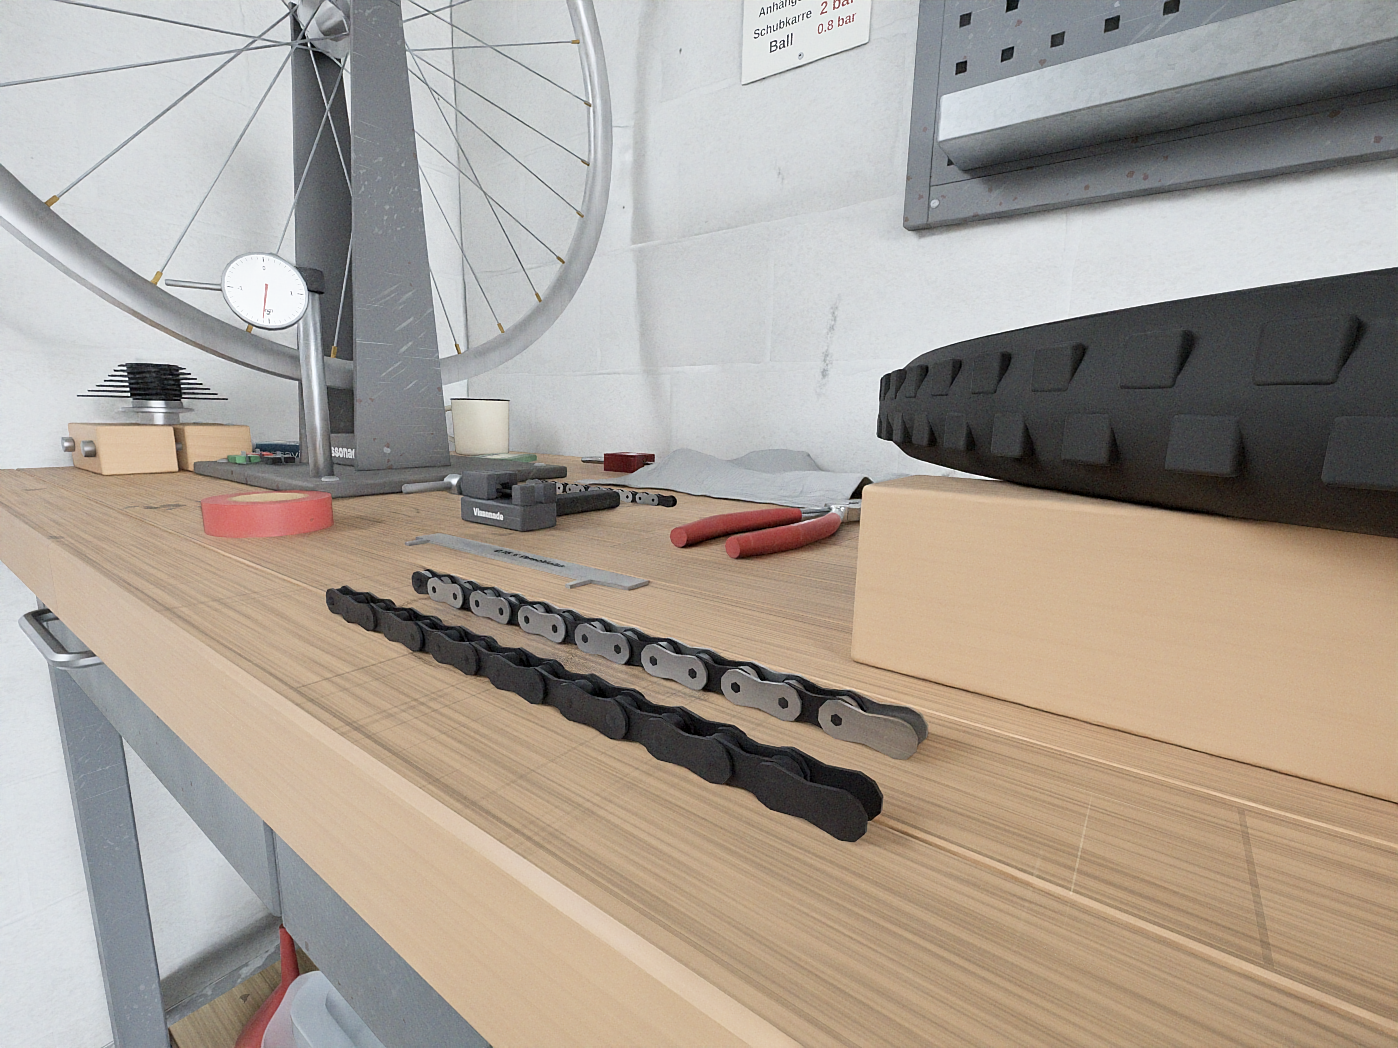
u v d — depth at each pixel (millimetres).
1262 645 122
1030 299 578
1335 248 459
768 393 752
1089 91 454
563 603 224
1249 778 123
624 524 383
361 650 177
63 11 668
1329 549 115
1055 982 77
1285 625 120
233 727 167
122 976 674
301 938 278
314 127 580
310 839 144
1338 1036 71
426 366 581
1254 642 123
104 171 708
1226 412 104
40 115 665
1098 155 516
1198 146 479
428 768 120
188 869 859
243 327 832
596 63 751
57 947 760
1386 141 423
